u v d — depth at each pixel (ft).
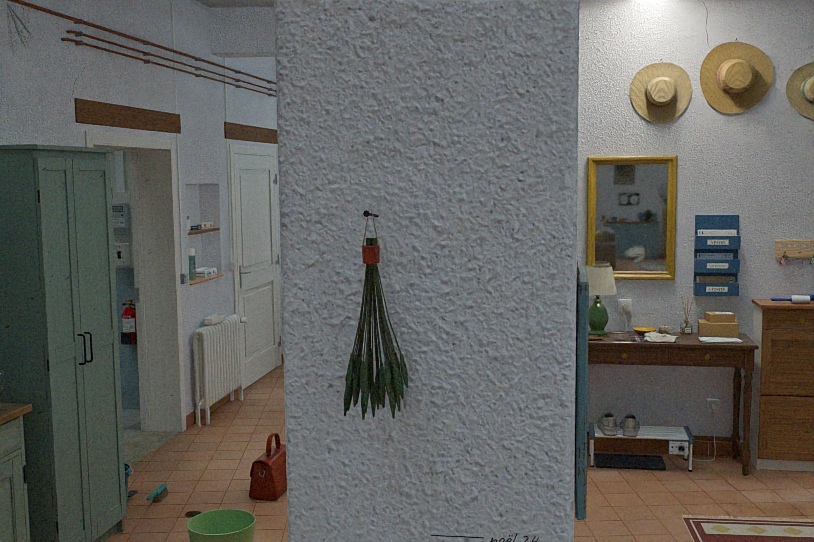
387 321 3.908
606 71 18.708
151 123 19.651
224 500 16.831
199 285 22.441
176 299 21.033
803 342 17.766
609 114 18.793
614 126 18.803
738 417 18.819
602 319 18.574
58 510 13.274
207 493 17.214
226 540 12.801
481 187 3.774
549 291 3.774
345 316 3.938
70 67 16.463
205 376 21.874
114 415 14.978
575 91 3.689
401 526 4.002
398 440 3.960
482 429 3.889
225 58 24.053
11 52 14.694
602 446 19.566
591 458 18.493
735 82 17.962
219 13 22.961
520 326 3.811
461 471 3.926
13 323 13.021
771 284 18.618
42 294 12.898
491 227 3.785
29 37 15.187
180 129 21.151
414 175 3.817
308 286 3.952
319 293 3.947
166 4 20.438
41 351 12.994
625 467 18.369
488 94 3.726
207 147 22.877
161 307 21.120
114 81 18.088
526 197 3.746
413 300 3.878
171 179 20.723
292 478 4.070
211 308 23.227
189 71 21.732
